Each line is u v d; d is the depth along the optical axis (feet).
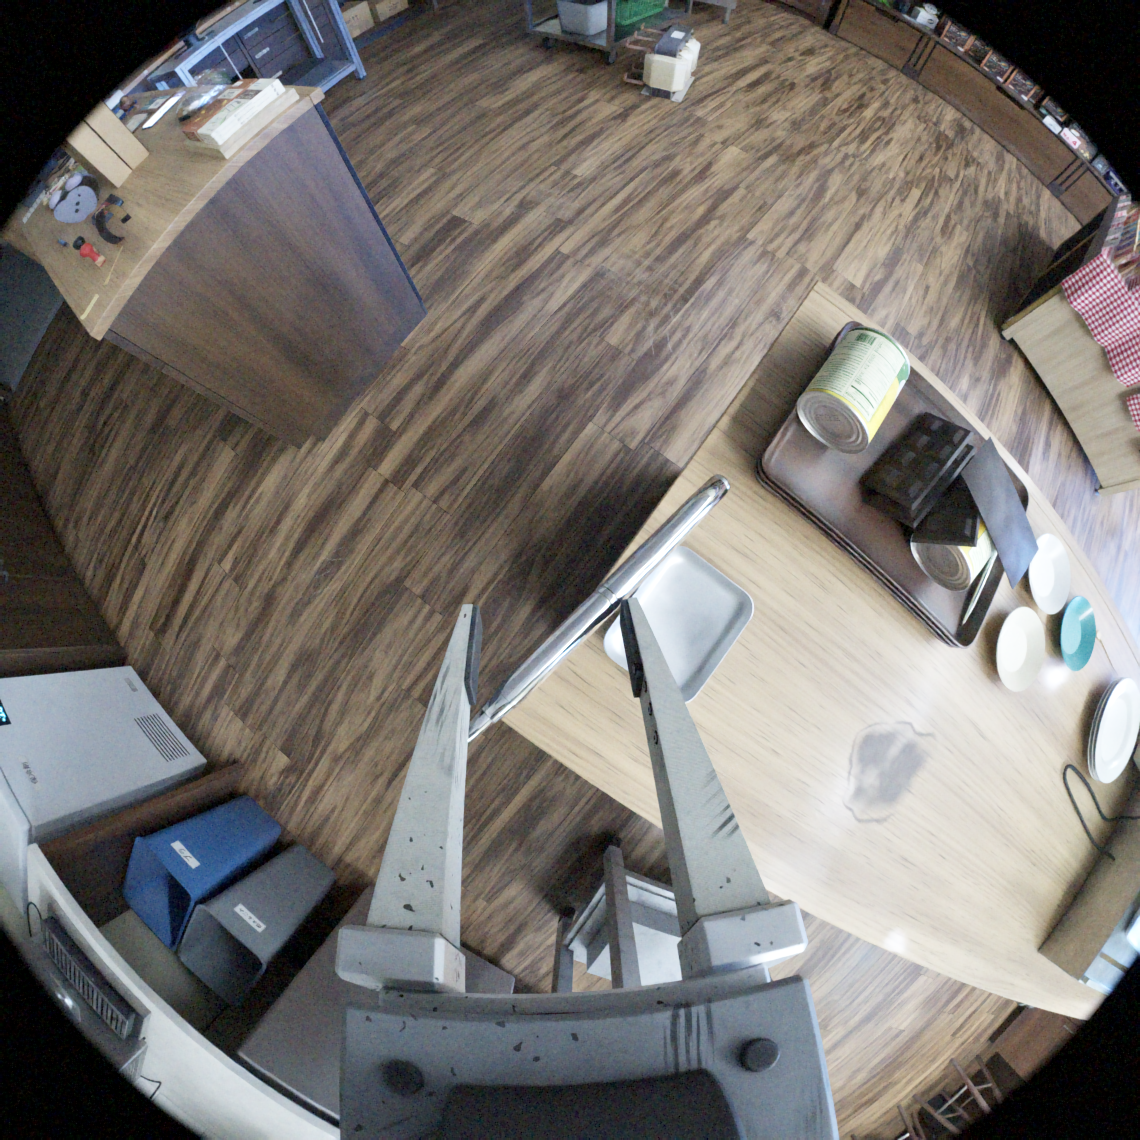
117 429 4.673
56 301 4.926
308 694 4.446
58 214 1.459
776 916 0.256
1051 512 1.502
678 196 4.703
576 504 4.509
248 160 1.773
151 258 1.700
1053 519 1.500
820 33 5.034
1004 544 1.162
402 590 4.489
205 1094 1.351
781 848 1.455
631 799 1.474
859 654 1.488
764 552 1.511
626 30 4.383
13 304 5.045
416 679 4.442
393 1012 0.181
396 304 4.101
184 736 4.308
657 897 3.597
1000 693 1.467
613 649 1.483
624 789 1.477
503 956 4.264
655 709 0.412
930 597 1.414
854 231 4.664
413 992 0.225
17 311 5.009
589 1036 0.177
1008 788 1.441
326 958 2.923
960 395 4.528
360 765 4.402
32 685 2.731
